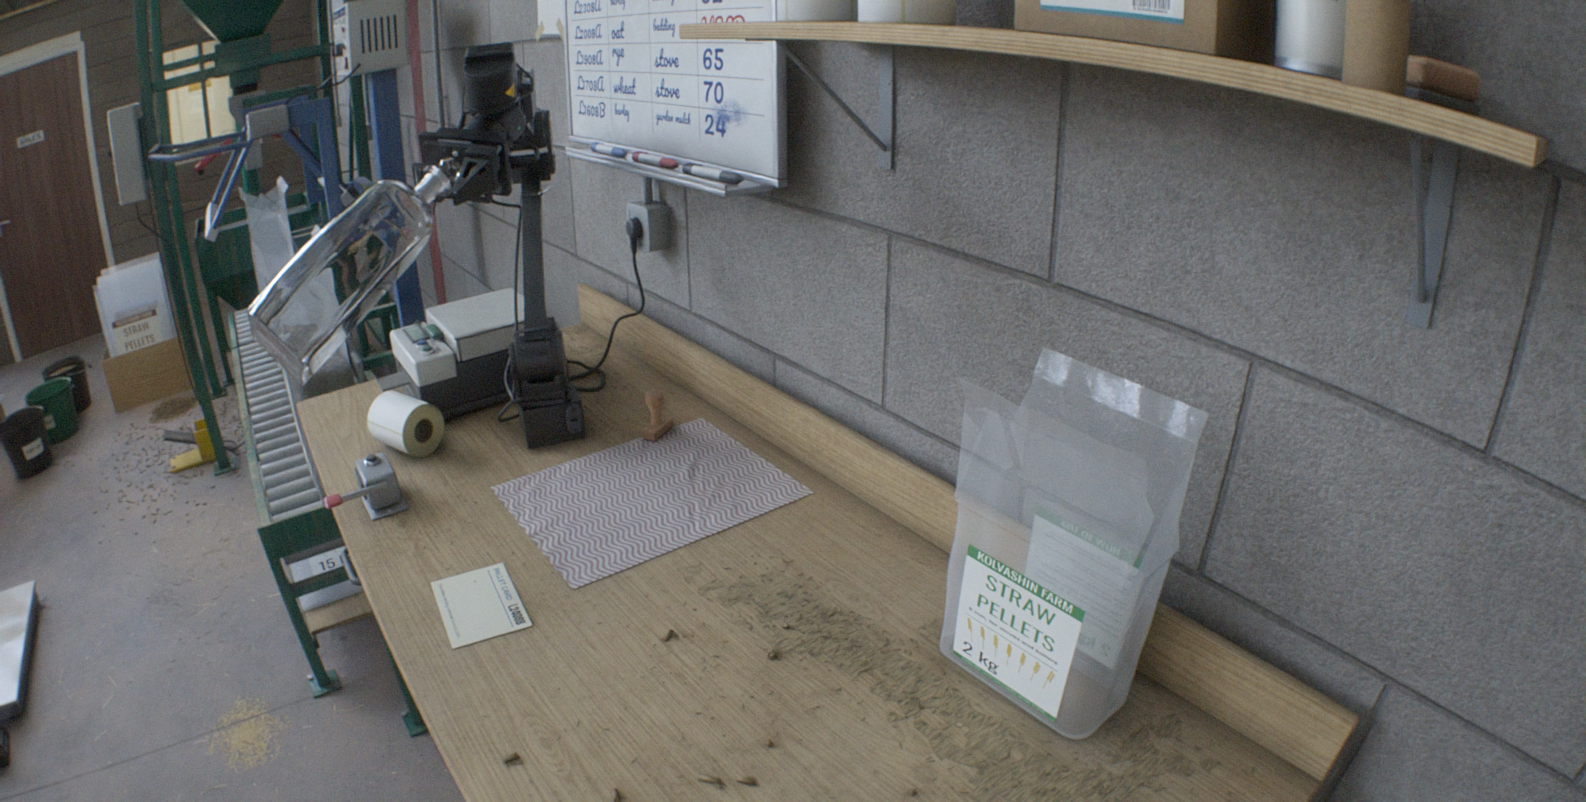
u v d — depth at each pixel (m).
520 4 1.813
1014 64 0.829
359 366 1.740
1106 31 0.550
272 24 4.732
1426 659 0.598
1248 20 0.507
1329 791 0.708
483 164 0.808
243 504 2.766
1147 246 0.770
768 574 1.042
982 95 0.878
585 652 0.912
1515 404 0.492
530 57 1.836
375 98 2.204
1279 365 0.683
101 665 1.906
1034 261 0.892
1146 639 0.836
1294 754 0.695
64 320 4.449
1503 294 0.482
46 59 3.717
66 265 4.343
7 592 2.025
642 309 1.585
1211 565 0.799
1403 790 0.628
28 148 3.864
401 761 1.770
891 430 1.173
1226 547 0.778
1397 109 0.350
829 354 1.240
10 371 4.129
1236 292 0.702
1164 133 0.714
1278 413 0.696
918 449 1.138
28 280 4.167
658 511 1.170
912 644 0.921
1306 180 0.610
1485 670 0.543
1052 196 0.846
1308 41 0.447
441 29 2.366
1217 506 0.778
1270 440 0.710
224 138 2.177
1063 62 0.779
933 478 1.069
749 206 1.297
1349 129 0.560
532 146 0.888
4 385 3.907
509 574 1.038
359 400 1.509
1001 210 0.909
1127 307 0.810
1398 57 0.359
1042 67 0.802
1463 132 0.321
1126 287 0.804
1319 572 0.690
